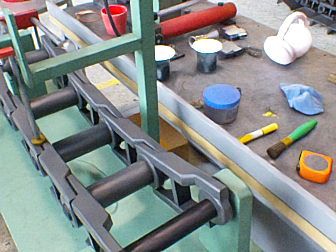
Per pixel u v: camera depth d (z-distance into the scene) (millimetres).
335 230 750
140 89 1005
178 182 748
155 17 1398
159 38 1404
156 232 656
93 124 1093
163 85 1143
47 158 837
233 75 1295
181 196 799
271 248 1147
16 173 1109
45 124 1293
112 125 949
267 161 958
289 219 861
